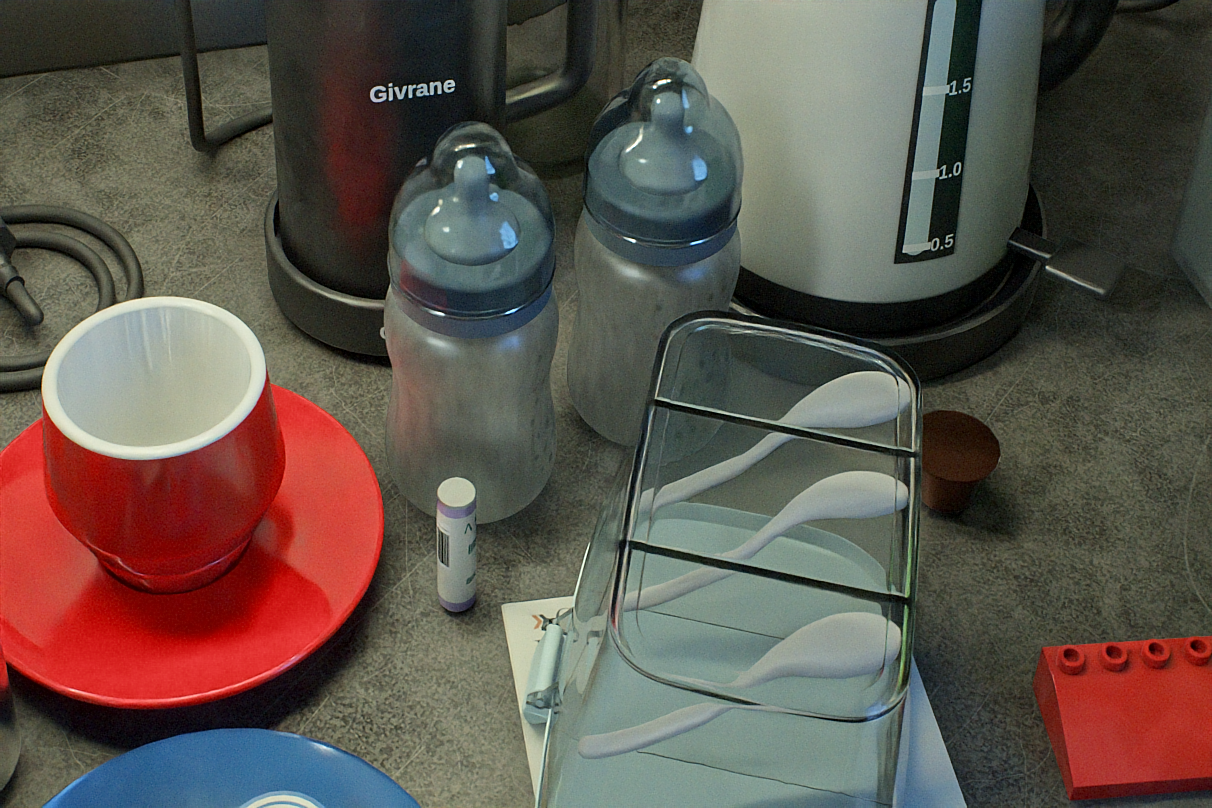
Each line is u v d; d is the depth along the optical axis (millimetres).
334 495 743
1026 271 848
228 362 705
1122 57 1008
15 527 723
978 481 760
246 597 707
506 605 728
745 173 800
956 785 682
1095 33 879
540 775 657
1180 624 742
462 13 735
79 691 667
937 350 817
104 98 936
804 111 771
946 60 752
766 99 778
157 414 725
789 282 812
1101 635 736
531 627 721
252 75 955
